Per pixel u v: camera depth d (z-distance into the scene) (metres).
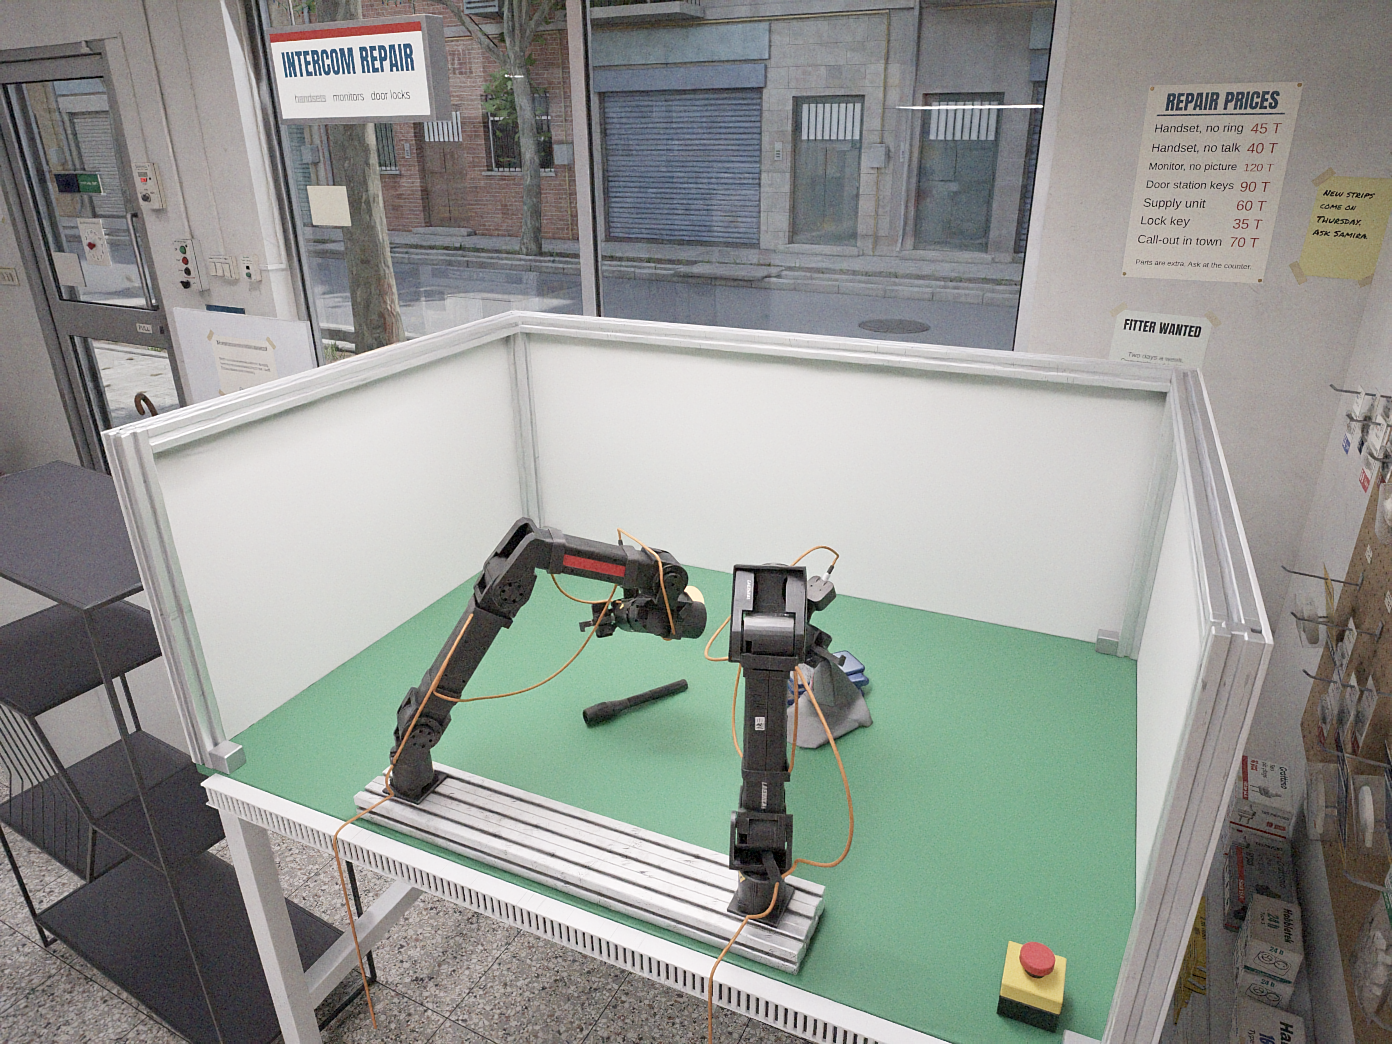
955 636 1.893
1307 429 2.100
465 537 2.116
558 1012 1.991
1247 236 2.017
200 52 3.219
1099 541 1.786
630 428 2.137
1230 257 2.046
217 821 1.668
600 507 2.258
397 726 1.400
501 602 1.306
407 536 1.929
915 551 1.955
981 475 1.835
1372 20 1.791
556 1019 1.975
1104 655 1.820
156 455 1.373
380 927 1.954
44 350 4.350
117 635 1.902
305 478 1.648
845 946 1.173
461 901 1.296
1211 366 2.144
